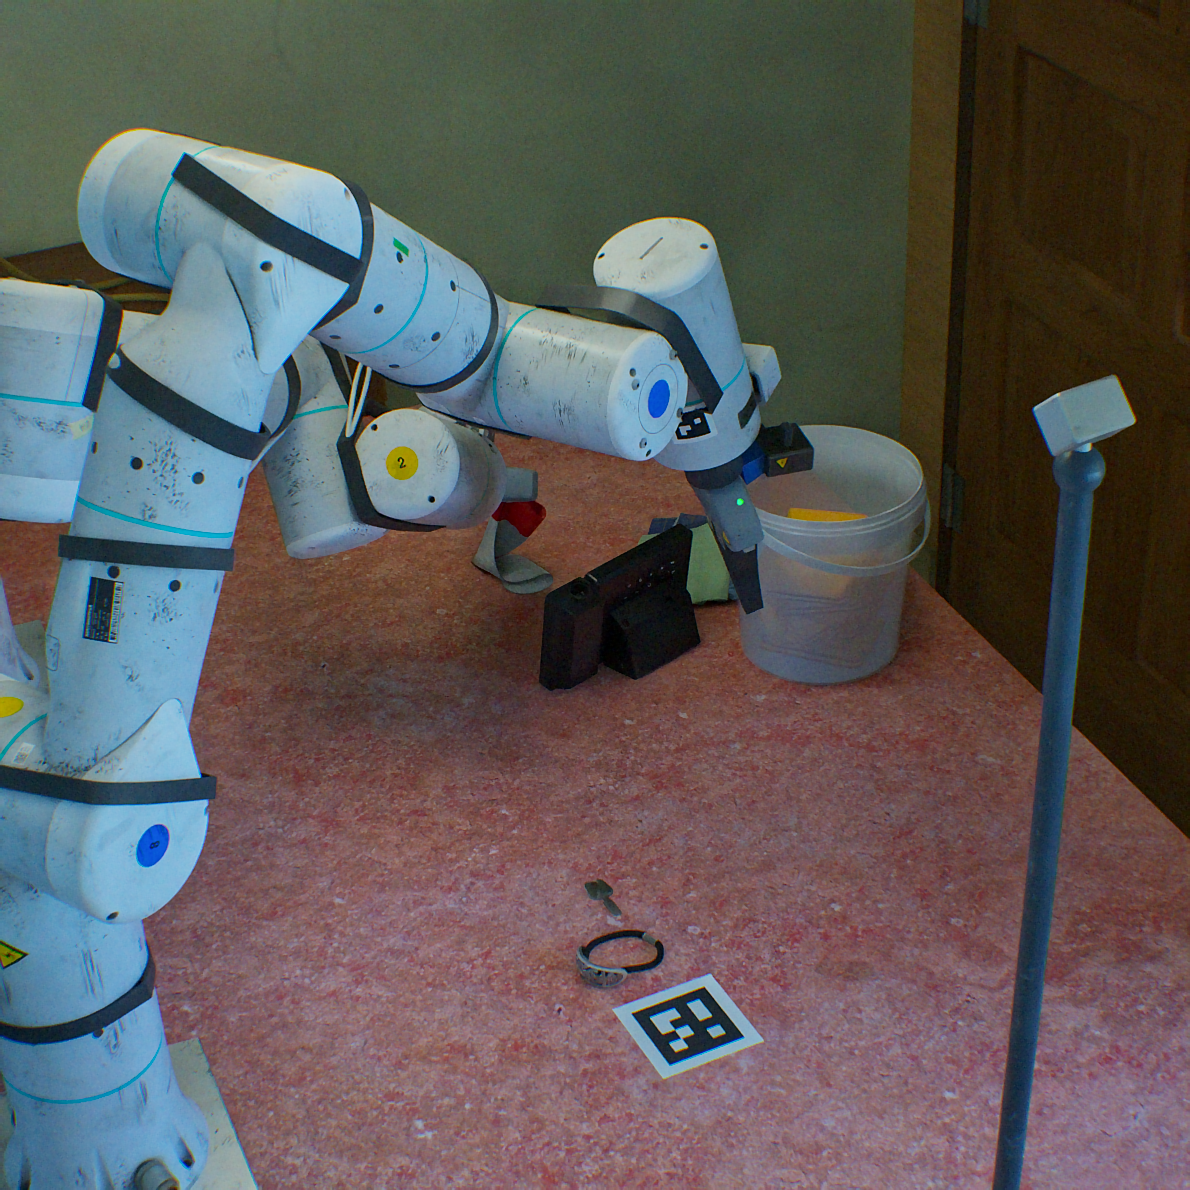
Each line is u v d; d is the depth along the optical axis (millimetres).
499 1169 1700
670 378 1717
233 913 1968
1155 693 3115
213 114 2929
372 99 3008
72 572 1414
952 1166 1683
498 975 1888
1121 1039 1790
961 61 3187
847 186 3377
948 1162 1686
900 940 1905
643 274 1717
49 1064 1565
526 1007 1853
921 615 2329
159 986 1890
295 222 1378
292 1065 1804
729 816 2059
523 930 1936
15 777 1424
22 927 1509
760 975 1875
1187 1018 1806
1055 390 3182
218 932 1947
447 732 2187
